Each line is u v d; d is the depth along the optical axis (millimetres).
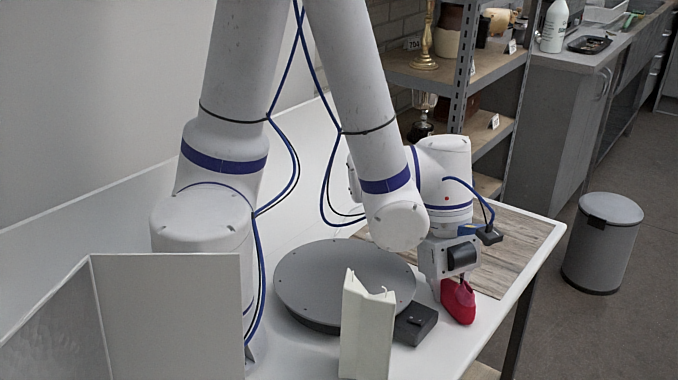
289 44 1691
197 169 1041
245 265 952
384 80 902
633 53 2980
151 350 883
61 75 1150
